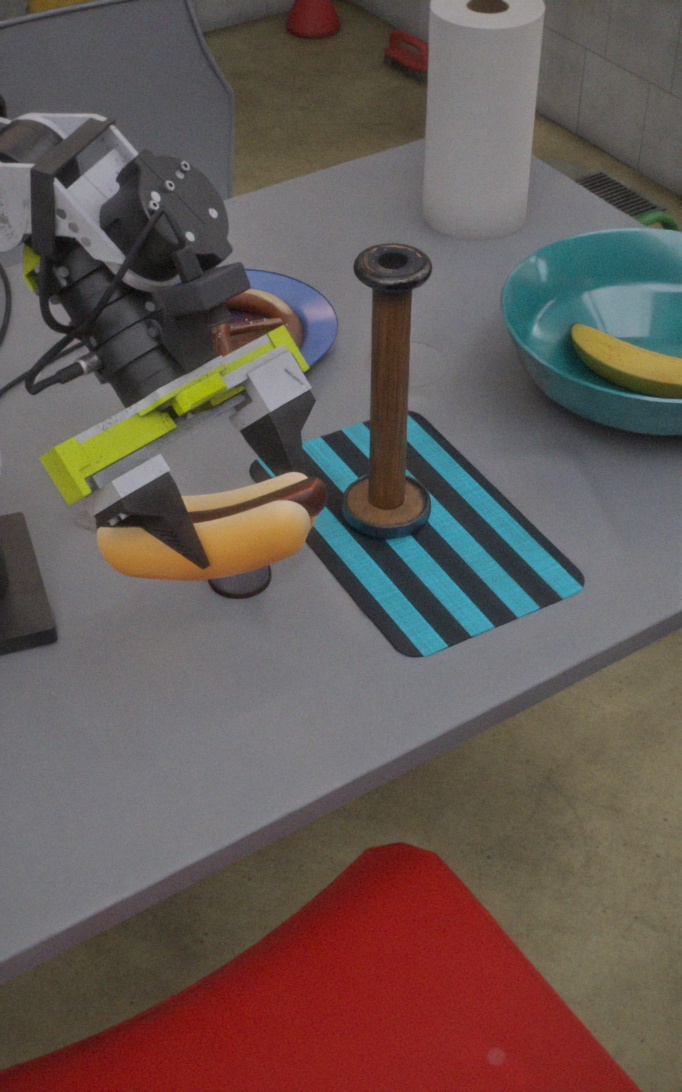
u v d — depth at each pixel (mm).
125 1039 1199
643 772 1985
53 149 841
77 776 1042
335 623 1156
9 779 1040
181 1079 1170
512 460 1309
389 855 1312
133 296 877
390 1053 1187
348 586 1185
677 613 1171
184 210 842
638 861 1878
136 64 1940
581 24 3204
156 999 1729
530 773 1983
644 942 1791
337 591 1183
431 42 1487
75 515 1250
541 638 1146
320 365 1414
